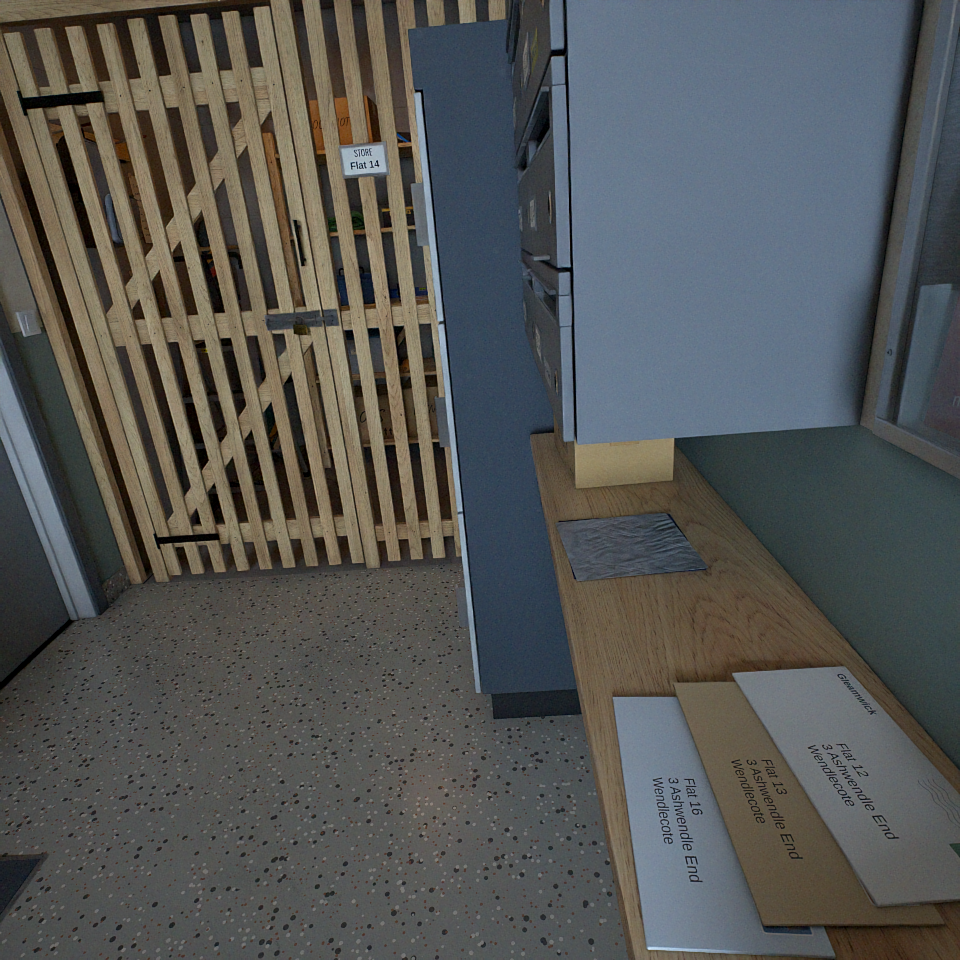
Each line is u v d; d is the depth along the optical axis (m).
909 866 0.410
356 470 2.489
